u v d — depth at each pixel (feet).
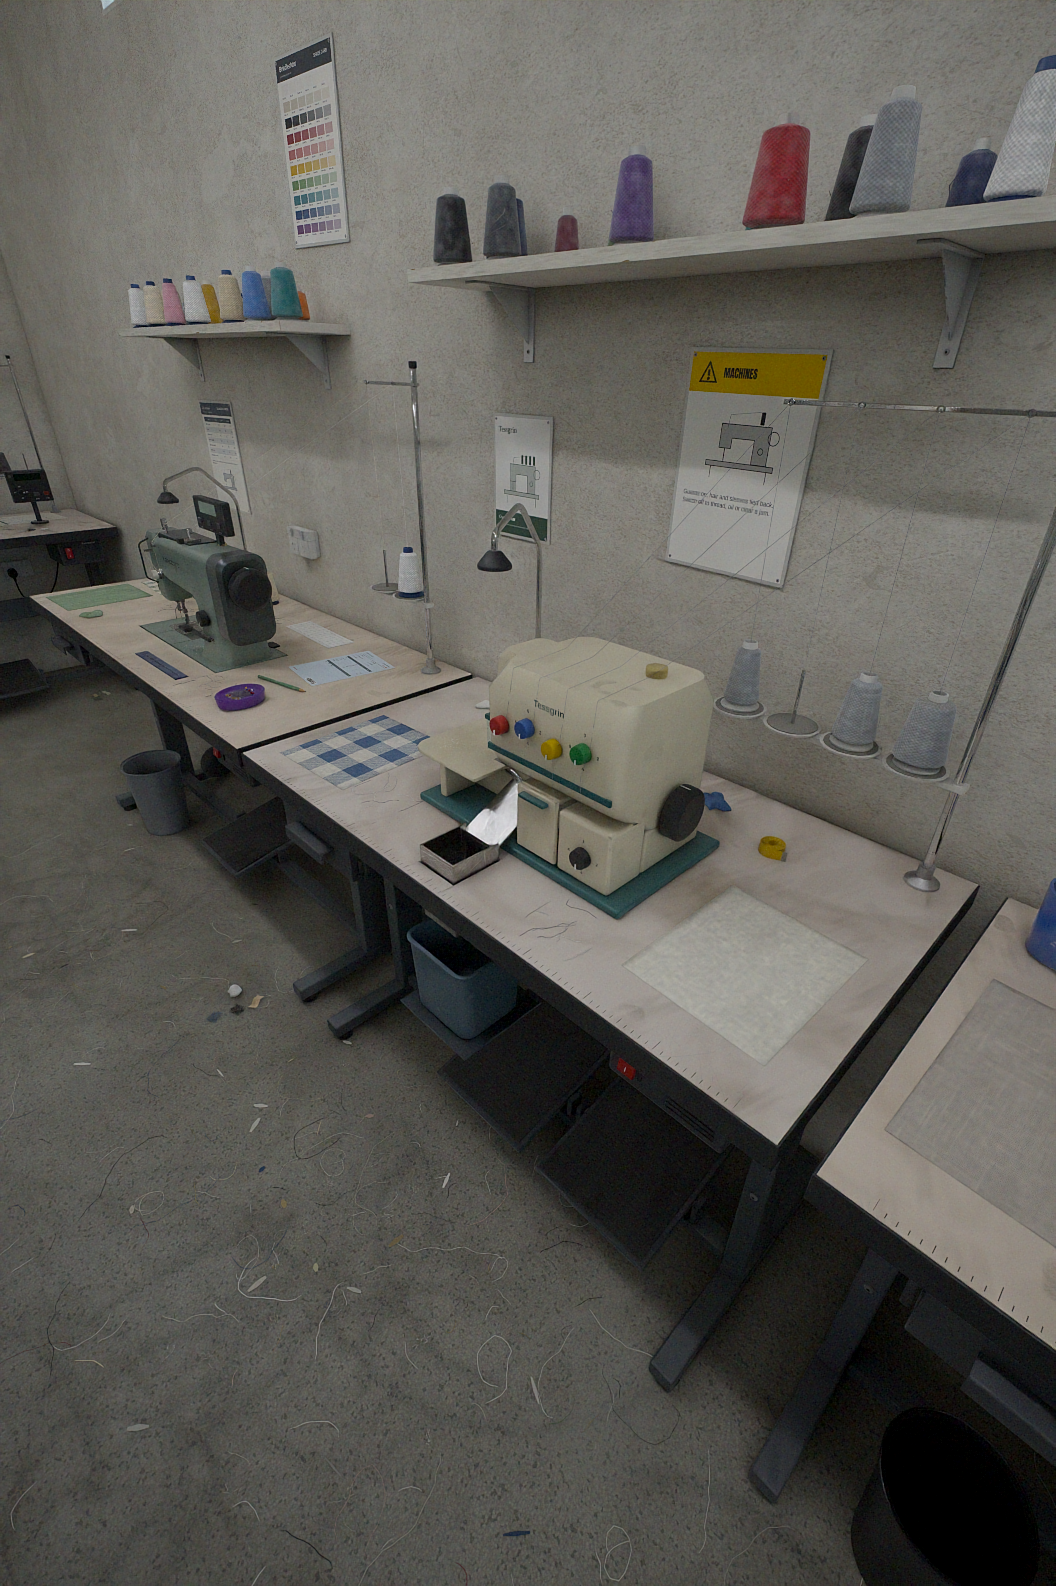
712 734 4.210
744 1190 3.638
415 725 4.744
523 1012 3.918
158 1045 5.516
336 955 6.401
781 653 3.716
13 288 9.936
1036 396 2.634
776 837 3.585
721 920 3.107
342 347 5.352
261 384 6.321
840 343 3.023
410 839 3.594
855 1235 2.091
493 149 3.862
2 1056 5.399
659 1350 3.710
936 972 3.736
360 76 4.326
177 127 5.844
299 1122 4.980
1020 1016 2.670
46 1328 3.889
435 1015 3.858
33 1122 4.937
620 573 4.268
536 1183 4.642
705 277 3.317
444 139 4.061
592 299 3.763
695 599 3.966
